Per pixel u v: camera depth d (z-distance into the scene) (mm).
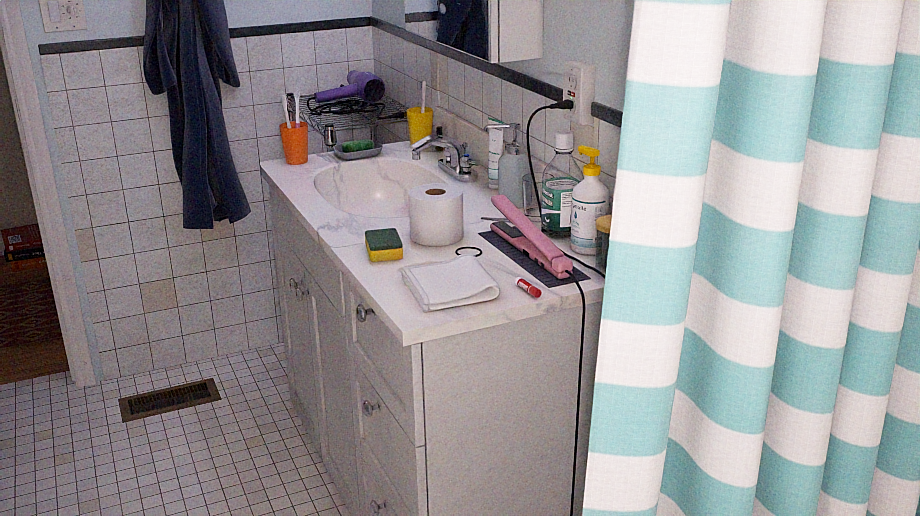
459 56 2348
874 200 889
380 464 1879
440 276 1644
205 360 3122
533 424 1695
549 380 1673
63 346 3237
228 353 3157
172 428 2740
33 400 2905
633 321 813
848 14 785
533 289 1599
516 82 2083
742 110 801
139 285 2941
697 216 776
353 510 2158
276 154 2975
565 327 1644
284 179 2254
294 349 2523
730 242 845
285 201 2158
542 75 1990
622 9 1672
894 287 903
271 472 2528
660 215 771
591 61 1799
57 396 2924
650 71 734
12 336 3307
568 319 1640
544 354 1646
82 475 2534
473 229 1913
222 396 2903
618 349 826
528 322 1605
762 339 853
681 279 794
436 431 1606
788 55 752
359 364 1861
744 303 848
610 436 858
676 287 796
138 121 2760
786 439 954
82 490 2471
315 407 2357
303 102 2810
